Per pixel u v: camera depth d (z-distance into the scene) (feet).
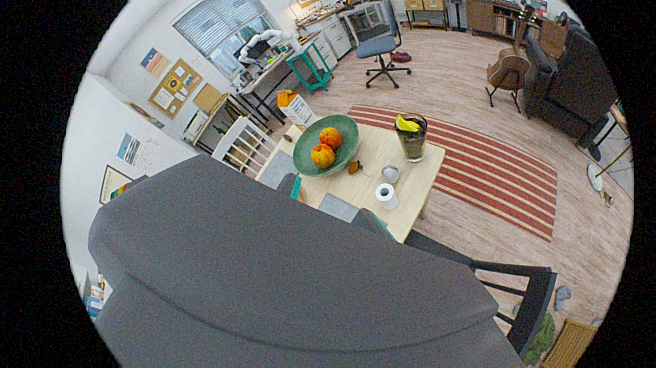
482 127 3.587
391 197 1.222
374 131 1.839
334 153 1.910
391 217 1.407
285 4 5.210
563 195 1.879
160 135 3.170
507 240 2.459
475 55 4.613
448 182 3.528
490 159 3.221
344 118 1.834
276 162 2.313
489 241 2.662
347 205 1.596
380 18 8.353
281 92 1.643
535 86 1.961
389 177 1.401
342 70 7.481
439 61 5.212
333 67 7.860
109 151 1.484
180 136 4.740
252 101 7.265
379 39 4.619
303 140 2.004
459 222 3.121
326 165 1.754
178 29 2.390
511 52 1.922
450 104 4.270
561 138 2.154
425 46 6.008
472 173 3.335
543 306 0.336
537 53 1.471
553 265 1.576
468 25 4.715
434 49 5.675
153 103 3.226
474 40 5.015
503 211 2.704
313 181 1.904
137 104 2.511
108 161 1.518
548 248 1.807
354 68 7.132
